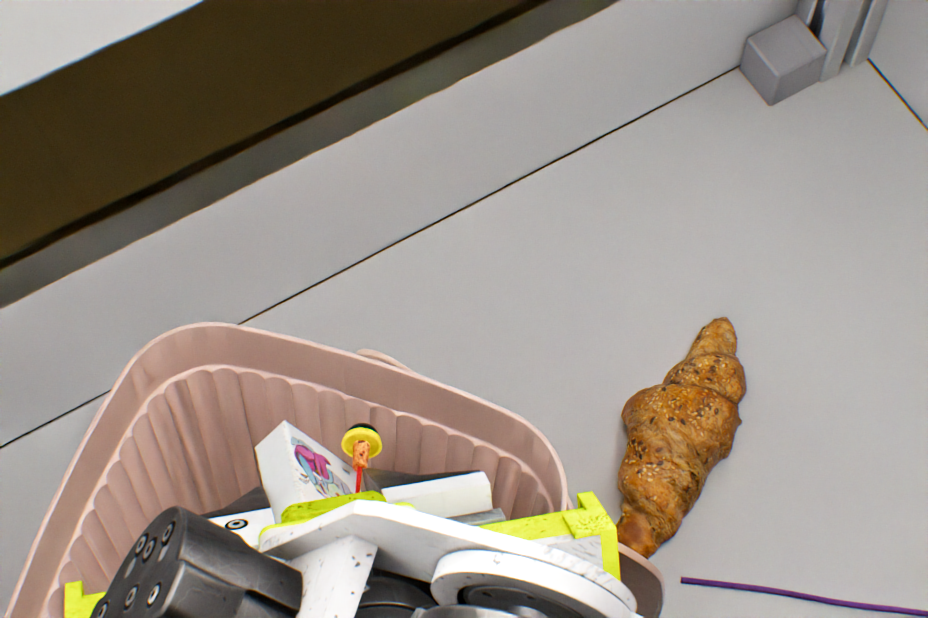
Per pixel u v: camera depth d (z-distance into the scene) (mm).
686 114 1234
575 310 1166
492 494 865
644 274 1178
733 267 1182
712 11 1169
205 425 890
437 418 834
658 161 1217
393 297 1169
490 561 489
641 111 1227
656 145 1222
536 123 1161
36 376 1075
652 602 961
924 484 1116
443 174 1148
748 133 1228
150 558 532
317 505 631
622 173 1212
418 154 1111
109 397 800
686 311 1167
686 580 1083
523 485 839
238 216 1055
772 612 1078
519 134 1160
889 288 1176
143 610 512
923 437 1130
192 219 1031
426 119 1083
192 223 1034
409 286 1172
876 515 1106
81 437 1123
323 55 376
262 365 843
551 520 655
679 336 1159
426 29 379
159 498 895
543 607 500
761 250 1188
